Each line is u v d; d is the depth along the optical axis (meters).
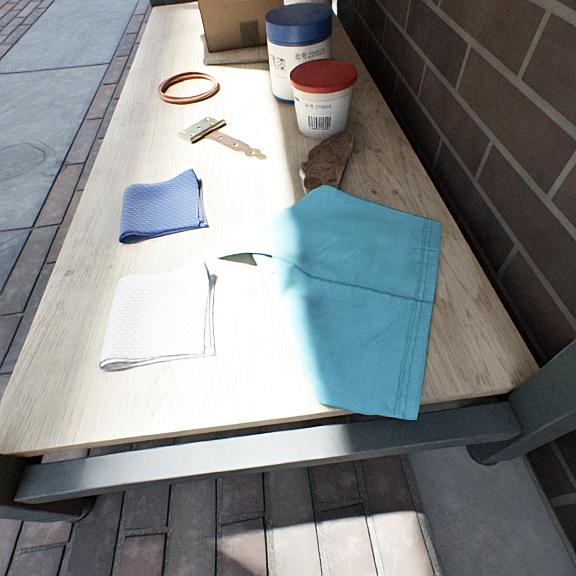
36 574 0.414
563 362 0.275
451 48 0.499
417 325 0.387
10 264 0.721
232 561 0.407
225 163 0.600
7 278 0.700
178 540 0.423
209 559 0.410
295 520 0.426
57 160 0.944
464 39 0.467
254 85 0.771
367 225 0.484
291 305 0.391
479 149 0.462
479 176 0.470
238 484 0.453
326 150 0.581
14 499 0.331
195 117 0.704
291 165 0.584
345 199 0.504
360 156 0.586
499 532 0.407
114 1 1.789
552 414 0.295
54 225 0.791
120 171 0.608
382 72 0.784
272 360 0.377
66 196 0.848
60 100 1.160
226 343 0.393
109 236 0.511
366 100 0.697
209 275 0.444
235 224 0.507
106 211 0.546
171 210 0.528
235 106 0.720
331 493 0.440
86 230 0.522
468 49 0.460
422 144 0.630
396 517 0.421
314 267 0.437
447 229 0.473
